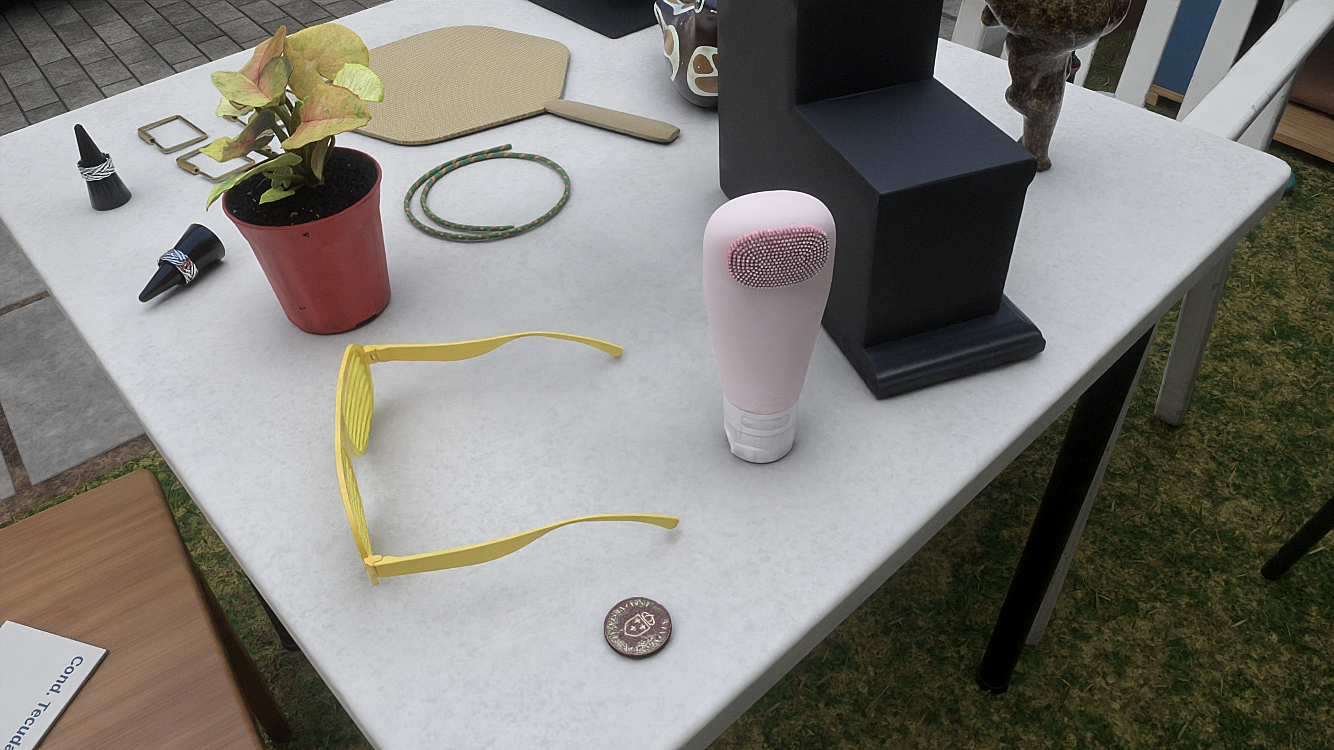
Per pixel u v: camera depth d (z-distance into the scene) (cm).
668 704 38.2
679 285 58.8
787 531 44.5
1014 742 110.4
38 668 70.0
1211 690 114.1
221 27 281.6
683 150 71.2
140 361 55.1
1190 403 151.0
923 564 128.4
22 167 73.2
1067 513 92.2
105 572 77.1
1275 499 135.8
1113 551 130.2
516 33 87.4
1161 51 116.1
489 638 40.7
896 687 116.3
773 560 43.3
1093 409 83.3
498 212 65.6
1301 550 120.1
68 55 271.5
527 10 92.8
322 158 48.2
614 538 44.5
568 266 60.7
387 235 64.0
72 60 268.5
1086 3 57.0
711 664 39.5
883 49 50.6
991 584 127.0
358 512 43.6
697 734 37.7
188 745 65.7
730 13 56.3
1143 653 118.3
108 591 75.7
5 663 70.3
